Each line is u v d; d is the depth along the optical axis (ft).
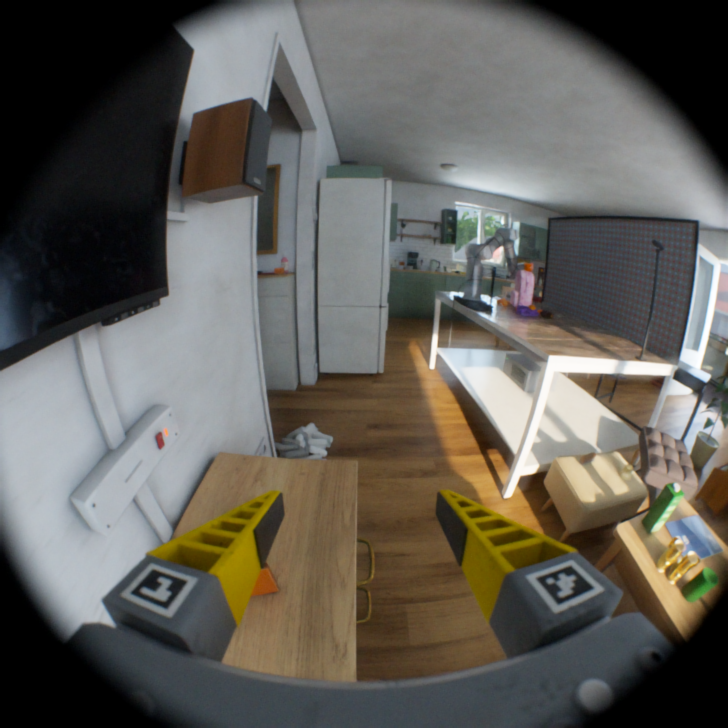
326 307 8.440
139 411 1.445
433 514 4.374
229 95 1.605
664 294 3.959
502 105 4.993
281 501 0.372
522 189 13.297
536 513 4.196
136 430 1.325
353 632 1.140
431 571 3.368
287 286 6.986
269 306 7.169
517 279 6.937
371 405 7.687
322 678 0.851
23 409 0.530
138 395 1.440
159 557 0.171
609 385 9.465
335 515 1.966
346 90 5.189
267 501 0.339
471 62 3.326
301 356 8.281
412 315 17.720
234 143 1.314
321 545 1.708
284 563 1.539
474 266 6.343
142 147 0.789
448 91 4.883
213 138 1.270
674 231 3.193
